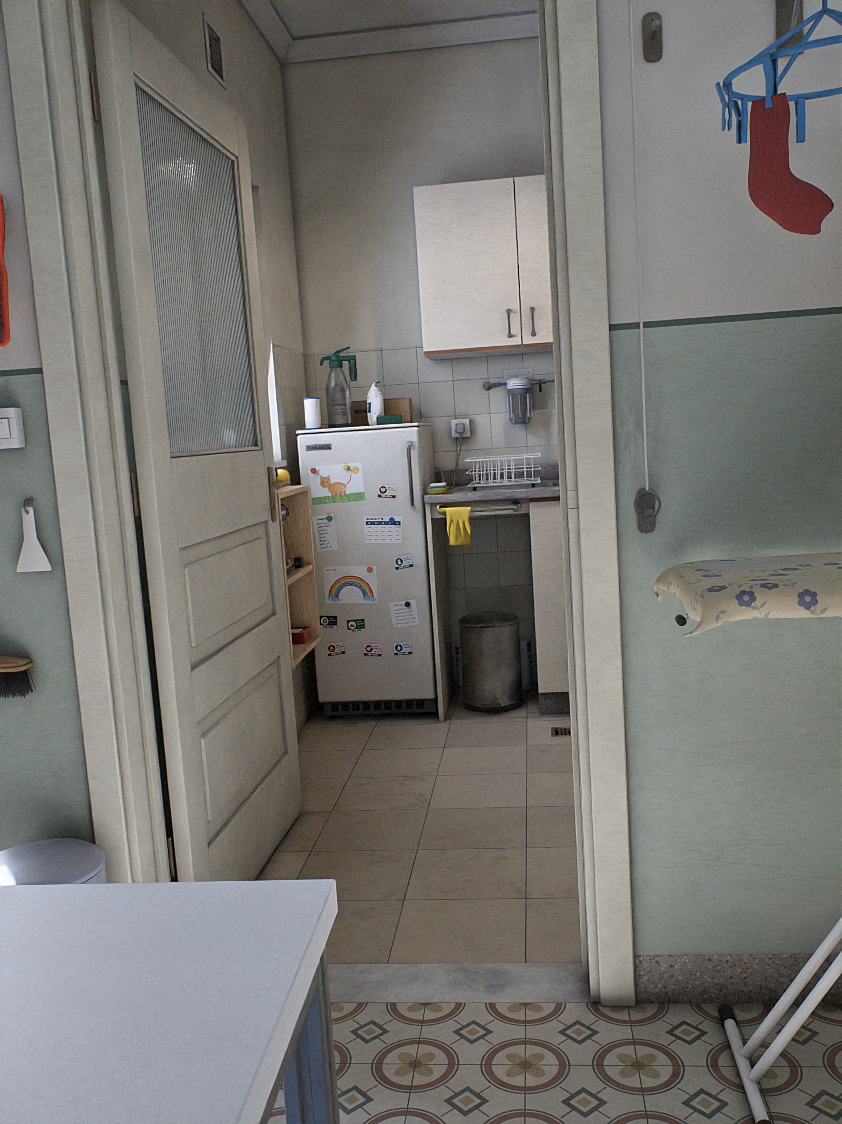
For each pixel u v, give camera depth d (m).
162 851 2.154
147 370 2.106
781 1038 1.683
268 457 2.934
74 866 1.889
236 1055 0.586
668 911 1.958
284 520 3.436
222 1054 0.588
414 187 3.998
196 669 2.304
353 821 3.023
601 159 1.771
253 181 3.728
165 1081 0.566
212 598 2.440
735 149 1.759
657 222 1.789
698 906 1.950
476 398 4.380
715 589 1.471
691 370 1.817
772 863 1.923
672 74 1.753
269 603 2.920
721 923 1.950
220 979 0.671
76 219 1.917
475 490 3.979
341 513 3.944
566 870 2.598
